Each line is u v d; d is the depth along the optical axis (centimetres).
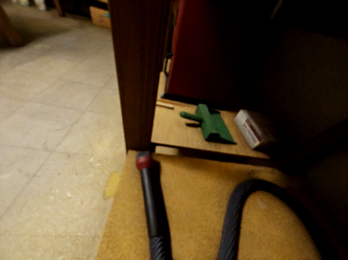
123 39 16.7
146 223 25.7
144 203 26.0
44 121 67.3
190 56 43.5
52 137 62.5
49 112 71.7
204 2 33.8
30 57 102.5
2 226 39.8
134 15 15.0
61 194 48.4
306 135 44.6
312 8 45.7
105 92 94.6
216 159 76.4
